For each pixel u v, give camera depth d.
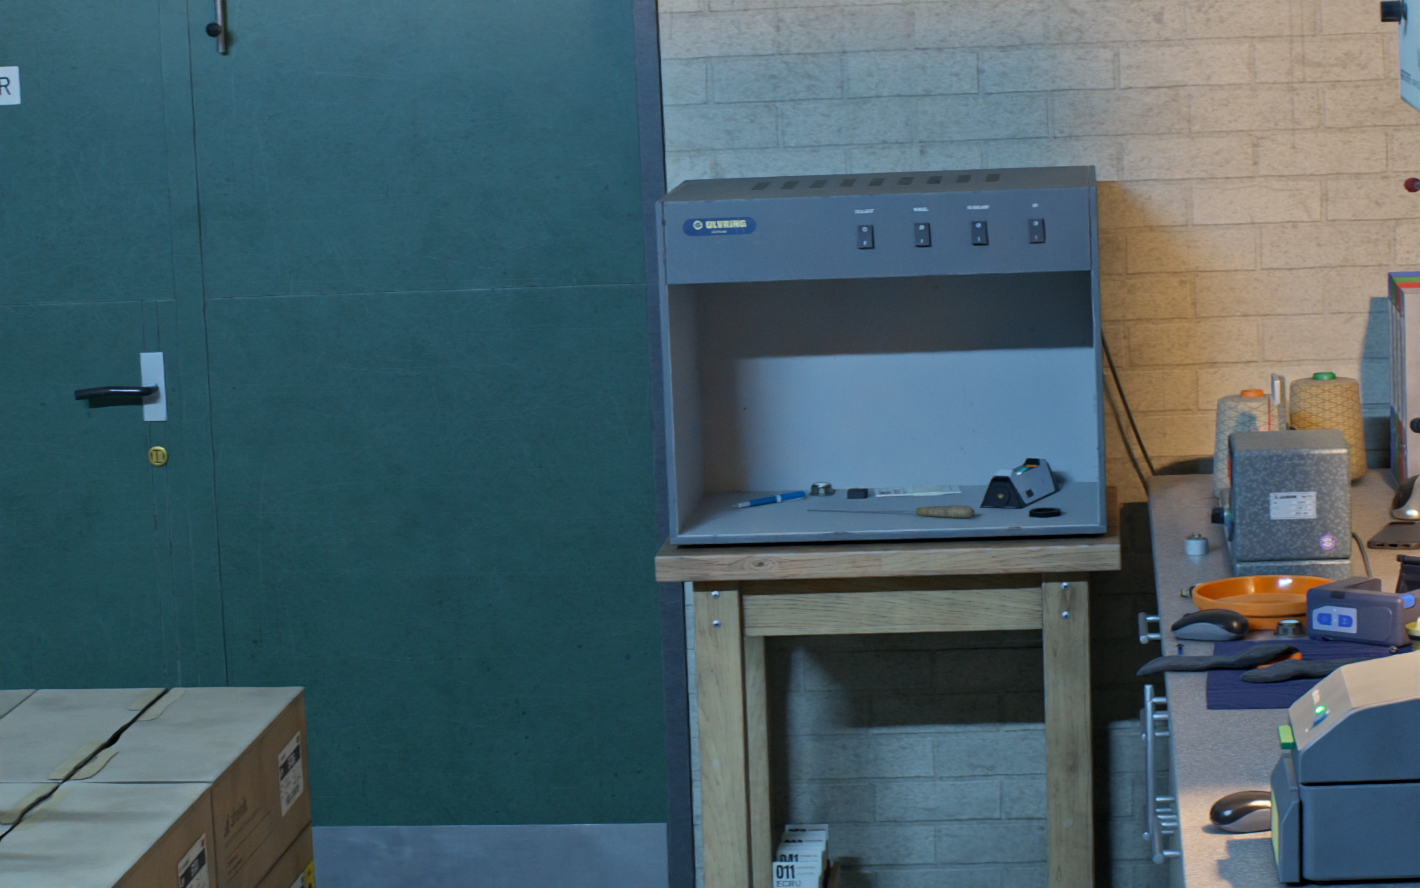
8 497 6.639
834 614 5.753
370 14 6.417
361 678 6.561
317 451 6.527
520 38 6.375
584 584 6.469
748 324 6.101
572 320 6.417
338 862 6.608
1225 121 6.023
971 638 6.201
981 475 6.060
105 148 6.531
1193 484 5.842
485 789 6.545
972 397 6.048
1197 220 6.051
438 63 6.406
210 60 6.478
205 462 6.560
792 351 6.093
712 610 5.763
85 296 6.569
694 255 5.693
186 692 5.472
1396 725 3.444
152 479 6.587
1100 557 5.594
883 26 6.107
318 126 6.457
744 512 5.929
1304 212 6.017
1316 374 5.759
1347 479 4.869
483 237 6.428
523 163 6.400
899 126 6.122
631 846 6.508
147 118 6.511
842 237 5.648
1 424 6.625
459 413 6.473
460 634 6.519
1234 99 6.016
